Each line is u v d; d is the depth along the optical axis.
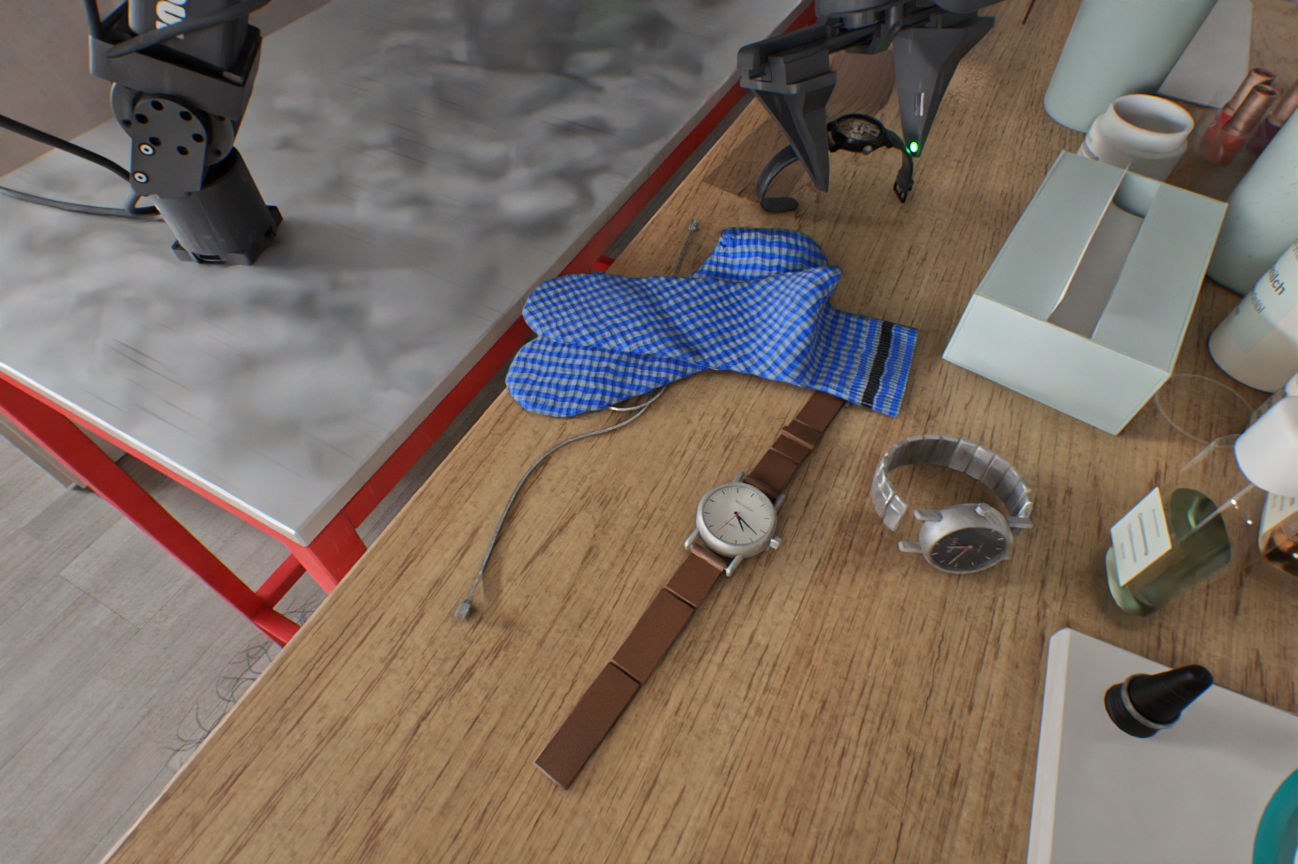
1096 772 0.265
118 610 1.092
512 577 0.325
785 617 0.315
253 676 1.034
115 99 0.390
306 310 0.458
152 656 1.050
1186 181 0.519
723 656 0.304
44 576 1.125
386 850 0.260
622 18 0.715
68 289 0.468
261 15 1.178
